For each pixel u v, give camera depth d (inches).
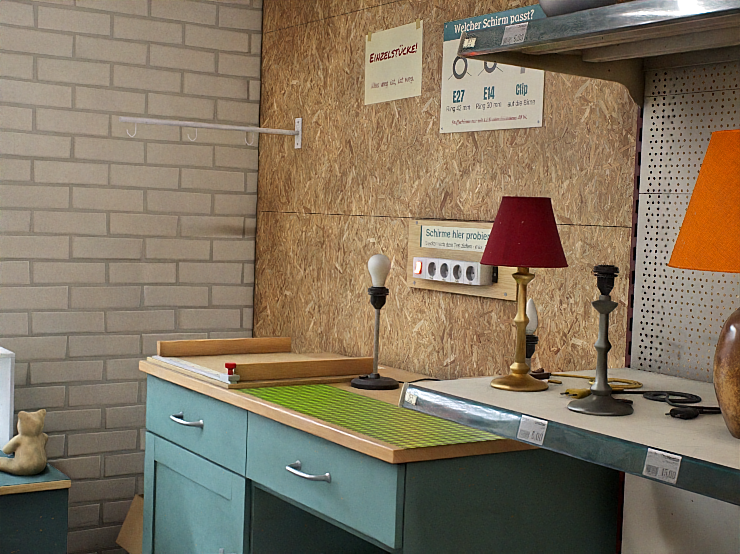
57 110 143.33
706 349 87.74
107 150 147.15
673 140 95.18
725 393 65.03
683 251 64.49
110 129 147.28
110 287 148.64
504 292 112.56
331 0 142.12
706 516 87.76
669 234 90.88
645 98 93.07
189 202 153.83
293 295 150.32
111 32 146.50
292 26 150.86
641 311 94.28
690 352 89.07
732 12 62.48
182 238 153.70
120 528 151.66
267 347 134.49
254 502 107.28
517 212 79.66
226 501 111.11
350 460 91.19
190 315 155.00
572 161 105.42
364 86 135.65
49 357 144.89
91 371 148.03
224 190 156.58
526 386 80.24
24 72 140.79
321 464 95.06
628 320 94.94
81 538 148.84
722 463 59.00
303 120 148.09
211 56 154.12
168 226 152.42
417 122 126.40
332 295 141.87
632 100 99.10
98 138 146.48
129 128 148.57
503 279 112.70
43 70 142.01
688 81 89.28
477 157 117.35
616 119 100.71
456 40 120.18
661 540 91.60
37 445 120.81
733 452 61.84
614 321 100.88
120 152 148.12
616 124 100.70
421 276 121.52
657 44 82.65
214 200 155.82
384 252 131.98
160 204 151.57
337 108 140.89
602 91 102.17
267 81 156.57
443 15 122.35
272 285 155.31
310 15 146.56
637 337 93.77
